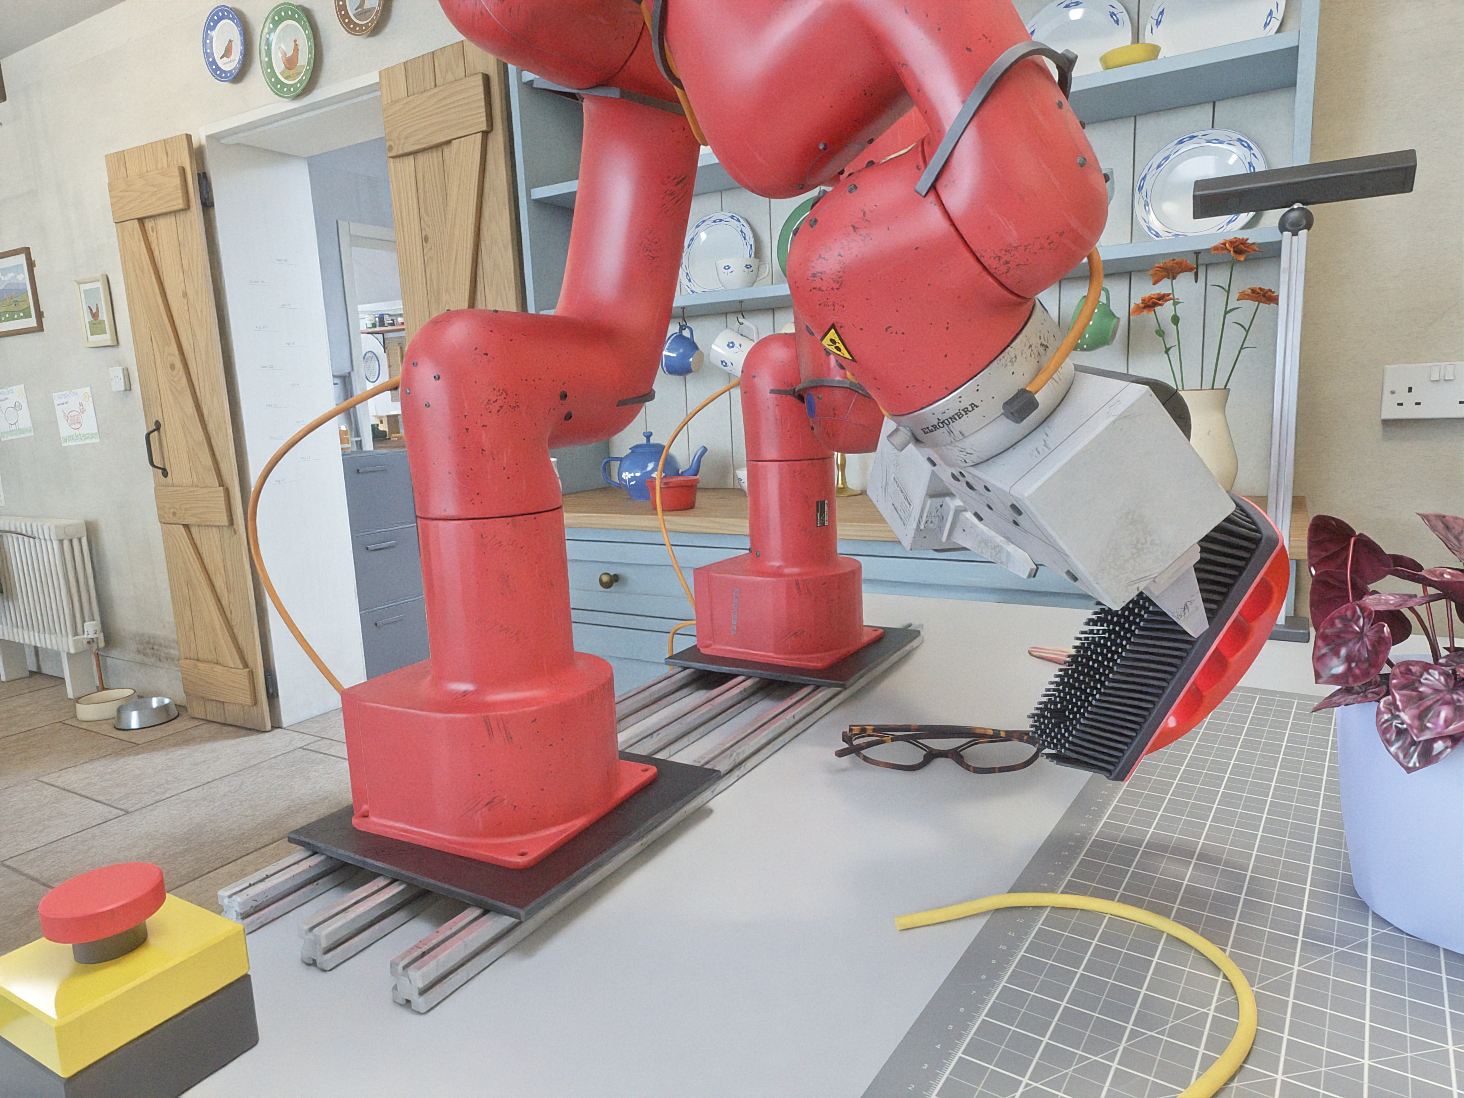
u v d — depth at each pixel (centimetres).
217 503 310.7
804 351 65.0
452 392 46.7
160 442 323.4
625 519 174.6
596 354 53.8
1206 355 160.7
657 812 52.2
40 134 345.2
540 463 49.5
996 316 35.9
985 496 41.4
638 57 48.5
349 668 350.1
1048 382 37.7
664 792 54.8
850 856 51.6
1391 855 41.5
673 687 78.5
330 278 464.7
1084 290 168.9
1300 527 126.5
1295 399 87.0
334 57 260.6
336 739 313.9
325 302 463.0
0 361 390.5
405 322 254.3
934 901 46.8
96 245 338.4
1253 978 39.5
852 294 35.8
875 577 151.4
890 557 150.0
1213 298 158.8
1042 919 44.3
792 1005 39.3
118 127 319.5
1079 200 32.5
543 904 43.9
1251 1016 36.3
